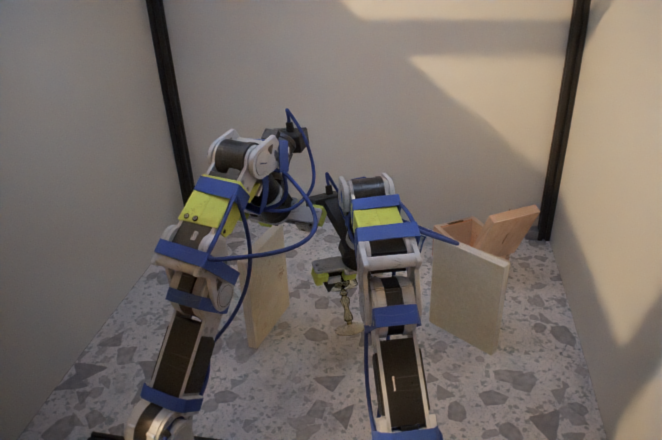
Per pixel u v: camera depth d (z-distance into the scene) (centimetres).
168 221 148.3
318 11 128.0
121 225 125.5
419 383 73.2
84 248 112.1
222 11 131.7
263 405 99.7
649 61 81.7
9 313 91.5
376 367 73.8
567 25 120.4
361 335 114.6
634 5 88.6
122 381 105.7
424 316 119.2
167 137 145.3
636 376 80.1
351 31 128.9
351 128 140.3
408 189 145.9
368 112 137.5
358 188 86.4
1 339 89.7
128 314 123.2
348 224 91.3
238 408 99.3
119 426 96.4
